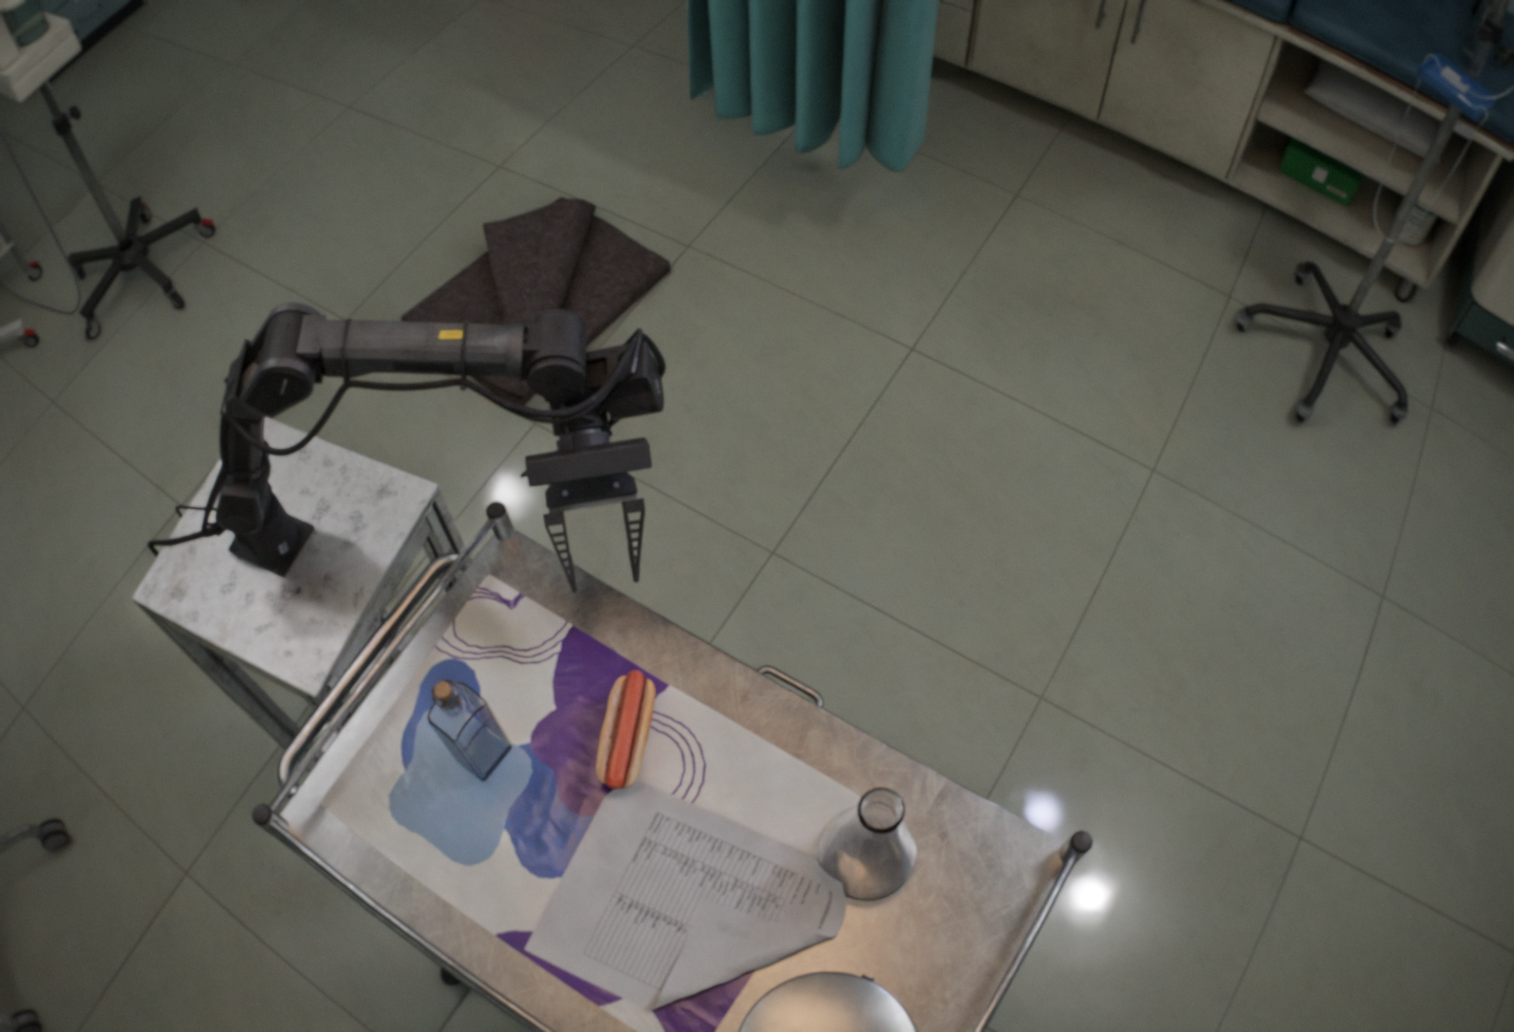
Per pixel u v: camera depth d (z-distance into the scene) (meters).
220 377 2.558
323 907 1.948
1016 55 2.767
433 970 1.896
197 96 3.130
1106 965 1.885
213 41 3.283
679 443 2.437
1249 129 2.536
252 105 3.081
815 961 1.098
